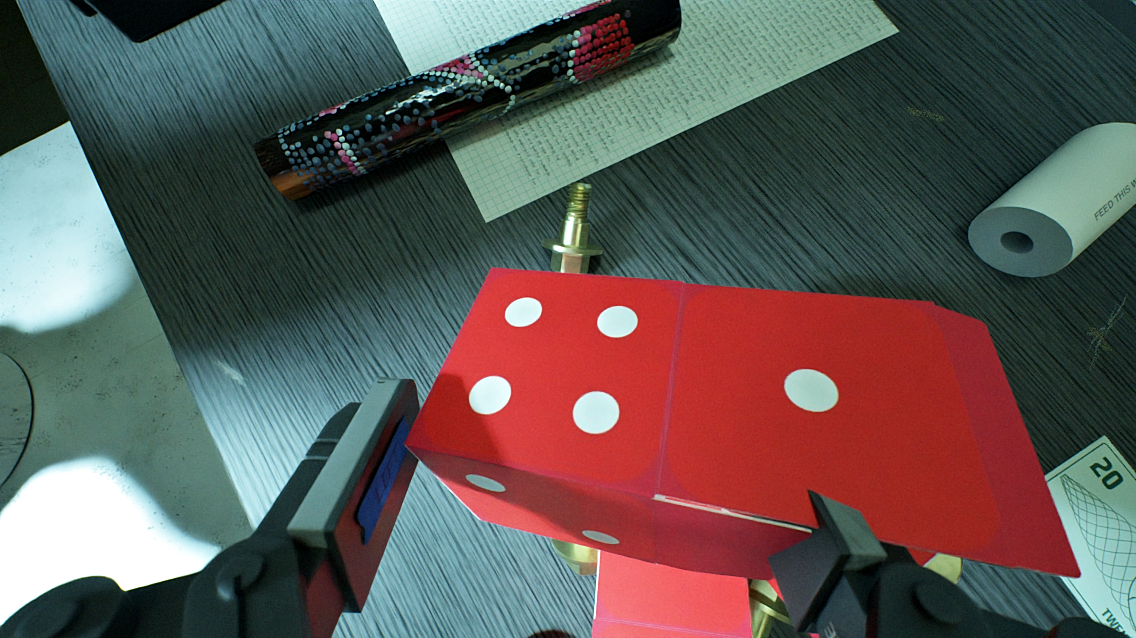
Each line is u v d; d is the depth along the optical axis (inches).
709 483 3.03
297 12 12.08
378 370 9.64
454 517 8.89
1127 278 9.91
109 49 11.87
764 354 3.59
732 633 5.63
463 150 10.93
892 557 2.69
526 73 9.98
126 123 11.29
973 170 10.62
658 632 5.79
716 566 3.98
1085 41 11.49
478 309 4.43
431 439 3.59
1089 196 8.55
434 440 3.58
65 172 16.35
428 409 3.78
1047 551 2.50
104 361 14.58
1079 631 2.19
